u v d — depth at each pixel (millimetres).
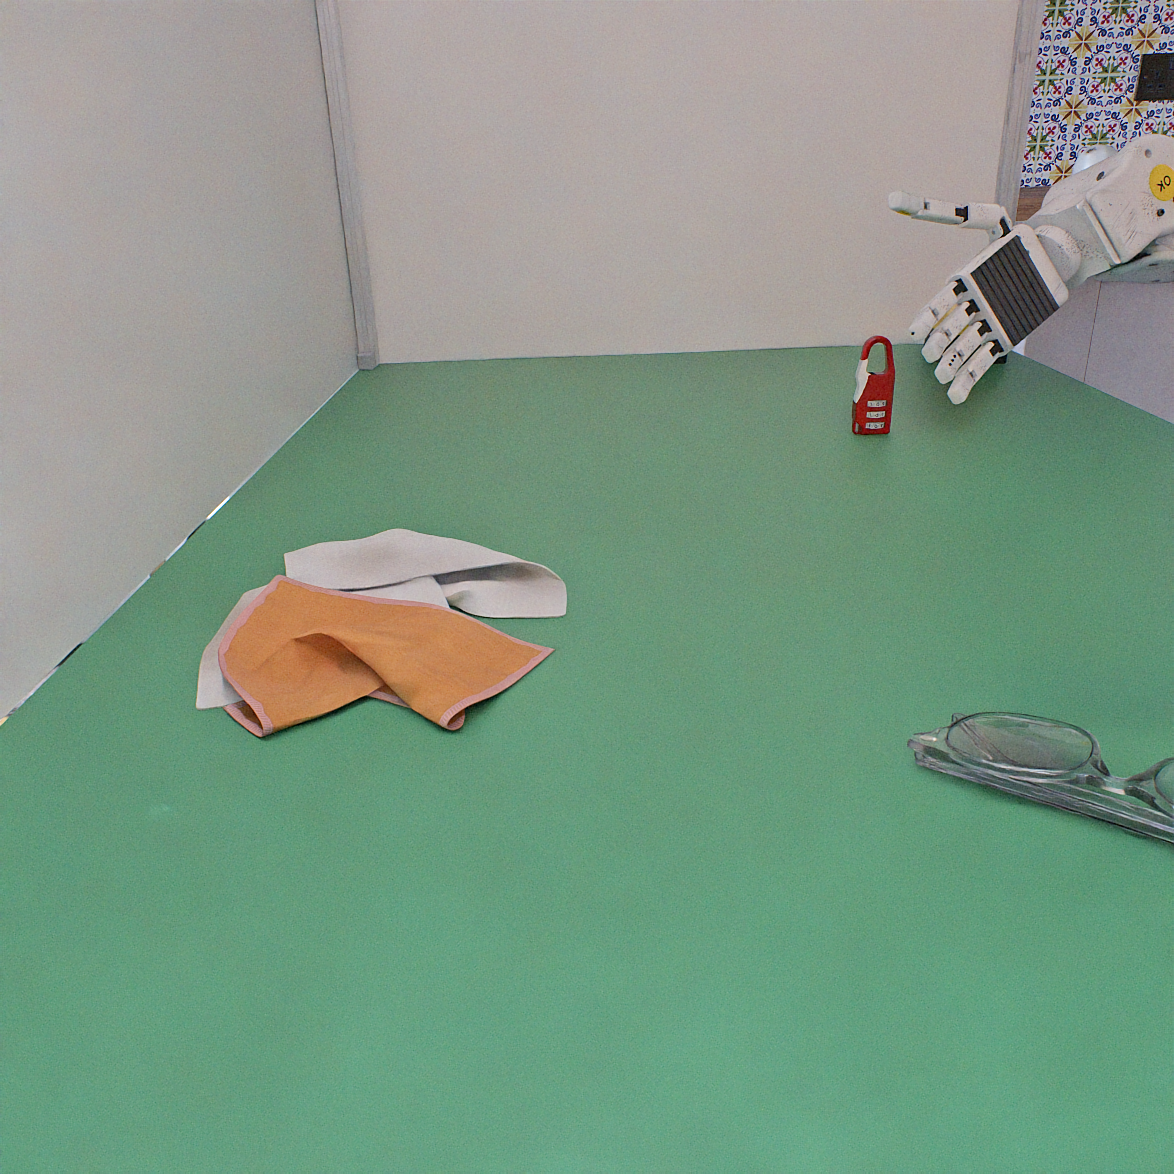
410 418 929
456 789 381
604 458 785
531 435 857
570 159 1095
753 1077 259
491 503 693
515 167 1098
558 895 325
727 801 368
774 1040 269
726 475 732
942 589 534
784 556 585
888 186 1106
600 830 355
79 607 512
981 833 346
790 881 327
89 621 521
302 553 579
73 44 525
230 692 454
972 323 841
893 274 1145
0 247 453
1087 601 514
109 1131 251
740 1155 239
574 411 930
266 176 841
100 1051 274
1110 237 802
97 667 486
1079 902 313
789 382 1010
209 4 722
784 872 331
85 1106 258
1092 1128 242
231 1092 260
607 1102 254
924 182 1104
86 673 481
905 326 1169
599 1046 269
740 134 1085
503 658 471
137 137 597
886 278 1147
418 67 1058
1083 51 2004
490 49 1051
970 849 338
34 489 474
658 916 314
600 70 1059
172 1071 267
